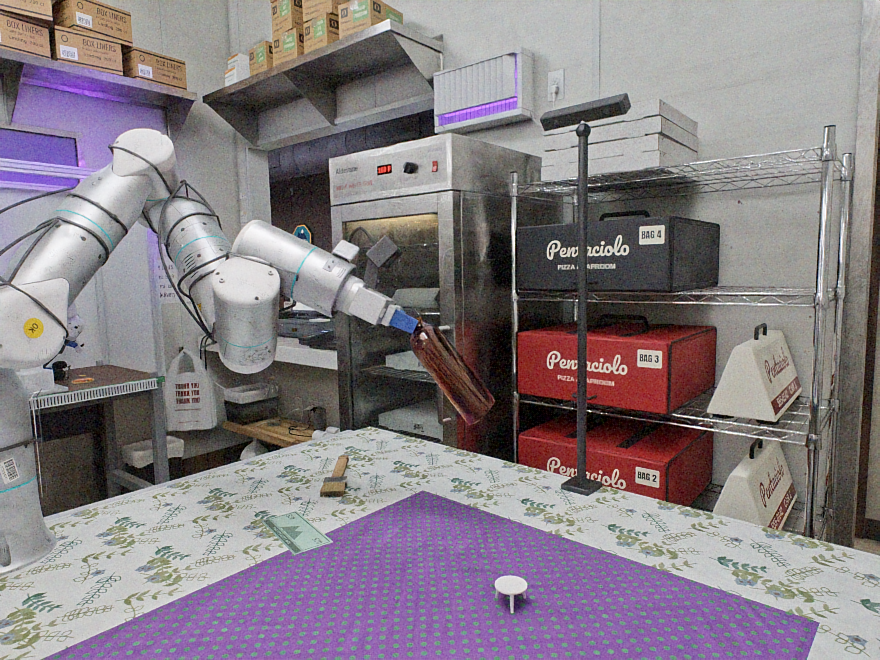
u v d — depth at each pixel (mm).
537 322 2185
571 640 668
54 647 676
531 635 678
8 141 2841
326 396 3412
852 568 812
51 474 3059
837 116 1714
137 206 1014
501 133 2464
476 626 698
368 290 910
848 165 1677
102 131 3151
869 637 663
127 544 930
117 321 3048
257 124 3584
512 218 1896
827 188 1341
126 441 3334
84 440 3174
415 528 964
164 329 3470
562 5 2232
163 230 1043
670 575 803
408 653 651
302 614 729
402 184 1872
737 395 1513
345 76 3001
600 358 1718
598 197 2214
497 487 1138
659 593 759
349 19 2560
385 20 2578
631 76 2089
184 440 3604
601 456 1747
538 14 2300
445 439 1860
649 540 907
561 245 1764
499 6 2410
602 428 1990
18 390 879
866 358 2599
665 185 2050
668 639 666
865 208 1681
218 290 849
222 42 3660
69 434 3116
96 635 696
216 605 753
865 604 727
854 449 1756
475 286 1863
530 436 1914
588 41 2179
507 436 2062
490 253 1919
